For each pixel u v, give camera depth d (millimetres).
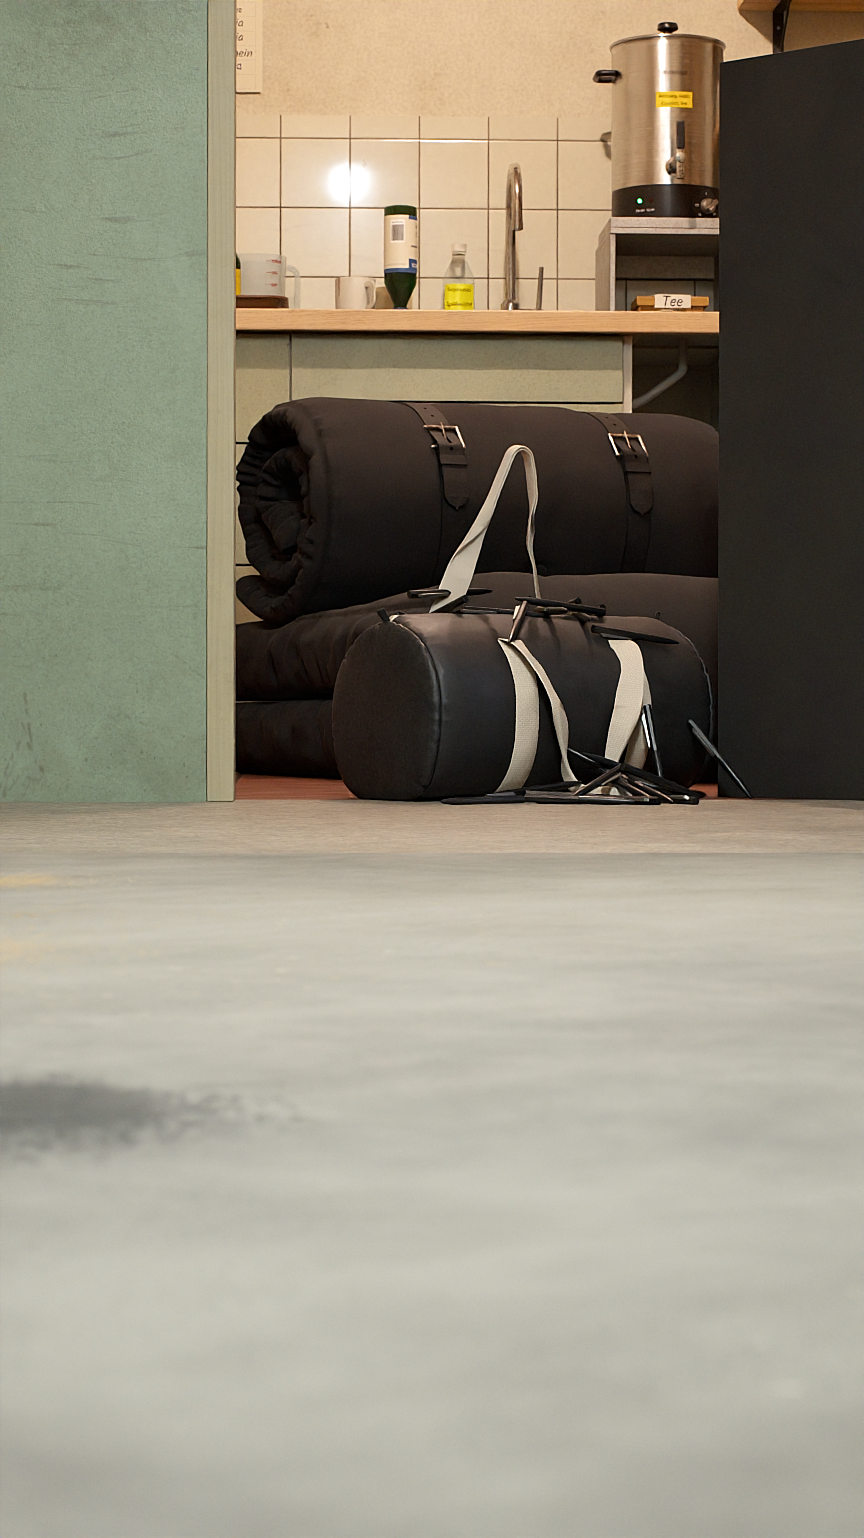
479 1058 1048
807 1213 728
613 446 5286
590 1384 544
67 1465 485
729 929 1655
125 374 3805
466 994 1281
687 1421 516
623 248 6344
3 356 3798
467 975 1371
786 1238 694
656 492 5291
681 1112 909
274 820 3211
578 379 5900
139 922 1701
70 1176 783
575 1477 478
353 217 6442
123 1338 583
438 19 6451
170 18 3798
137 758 3816
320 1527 448
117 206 3800
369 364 5882
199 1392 537
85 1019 1175
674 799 3788
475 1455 492
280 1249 679
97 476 3806
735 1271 653
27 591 3805
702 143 6179
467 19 6454
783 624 3993
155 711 3815
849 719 3927
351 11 6443
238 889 2007
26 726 3809
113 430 3806
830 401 3939
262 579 5340
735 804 3758
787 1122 887
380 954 1486
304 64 6441
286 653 5100
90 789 3814
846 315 3920
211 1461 488
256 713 5255
